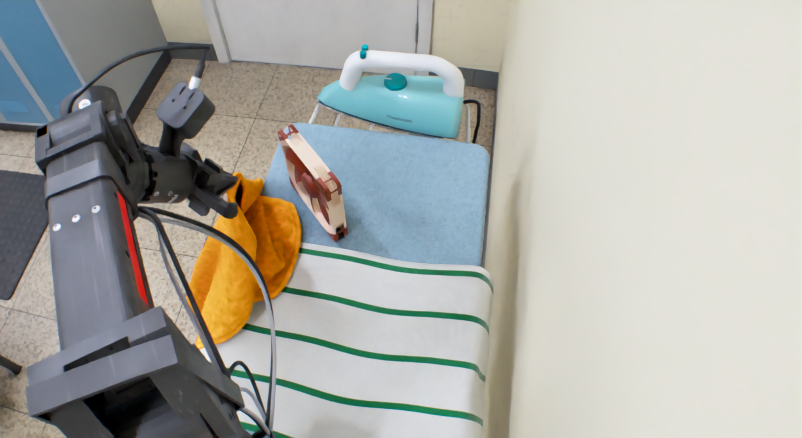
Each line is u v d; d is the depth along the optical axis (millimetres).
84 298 289
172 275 405
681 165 333
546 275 732
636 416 347
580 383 494
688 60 333
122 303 286
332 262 815
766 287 220
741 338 234
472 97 2235
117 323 277
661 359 324
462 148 941
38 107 1911
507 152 1464
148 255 1805
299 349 742
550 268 713
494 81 2227
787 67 216
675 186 340
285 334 753
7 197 1915
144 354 260
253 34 2189
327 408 698
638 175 416
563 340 586
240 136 2099
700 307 283
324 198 805
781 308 205
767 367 208
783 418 190
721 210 273
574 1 745
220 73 2298
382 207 872
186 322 1678
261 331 754
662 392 313
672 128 354
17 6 1468
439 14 1981
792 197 207
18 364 1570
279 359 733
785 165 214
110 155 391
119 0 1856
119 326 271
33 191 1932
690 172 318
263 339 748
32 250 1790
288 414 692
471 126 2146
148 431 295
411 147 940
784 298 204
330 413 695
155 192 514
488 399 1132
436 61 881
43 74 1739
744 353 229
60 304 287
